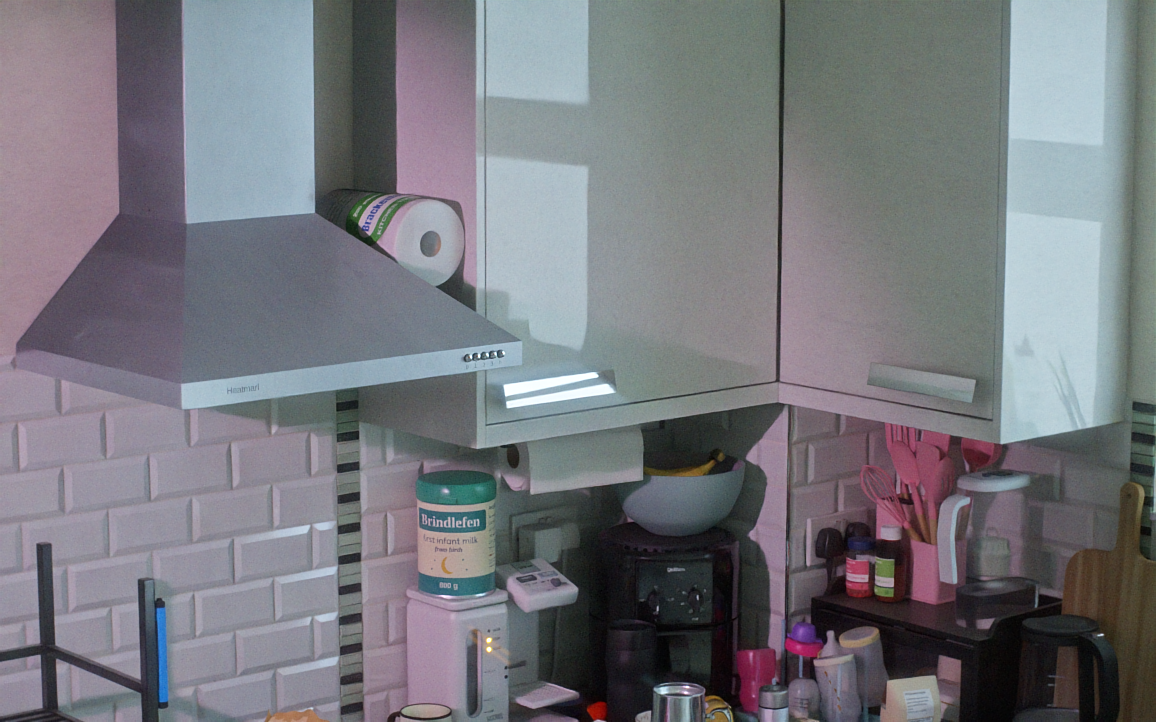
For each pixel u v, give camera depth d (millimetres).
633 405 4440
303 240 4054
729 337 4563
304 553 4429
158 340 3796
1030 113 4233
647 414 4463
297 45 4062
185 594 4289
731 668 4711
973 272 4289
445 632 4483
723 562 4662
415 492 4519
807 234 4561
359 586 4512
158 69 3991
